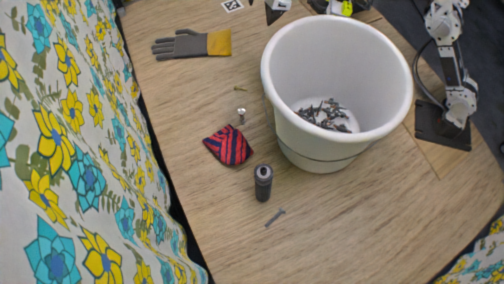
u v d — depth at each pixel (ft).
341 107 2.530
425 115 2.395
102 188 1.004
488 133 4.608
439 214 1.969
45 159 0.695
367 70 2.119
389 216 2.057
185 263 1.661
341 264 1.930
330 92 2.577
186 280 1.436
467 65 5.552
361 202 2.160
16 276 0.362
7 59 0.656
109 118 1.481
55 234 0.537
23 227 0.436
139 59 3.199
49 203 0.647
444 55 1.770
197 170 2.473
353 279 1.849
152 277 0.992
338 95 2.552
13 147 0.571
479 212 1.874
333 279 1.878
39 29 0.905
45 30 0.951
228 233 2.174
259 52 3.057
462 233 1.826
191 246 4.415
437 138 2.259
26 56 0.807
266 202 2.270
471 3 6.710
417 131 2.361
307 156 2.026
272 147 2.507
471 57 5.659
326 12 2.460
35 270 0.418
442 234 1.873
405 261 1.835
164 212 2.010
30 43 0.829
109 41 2.300
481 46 5.806
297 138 1.877
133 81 2.794
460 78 1.815
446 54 1.750
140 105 5.898
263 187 1.906
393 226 2.008
